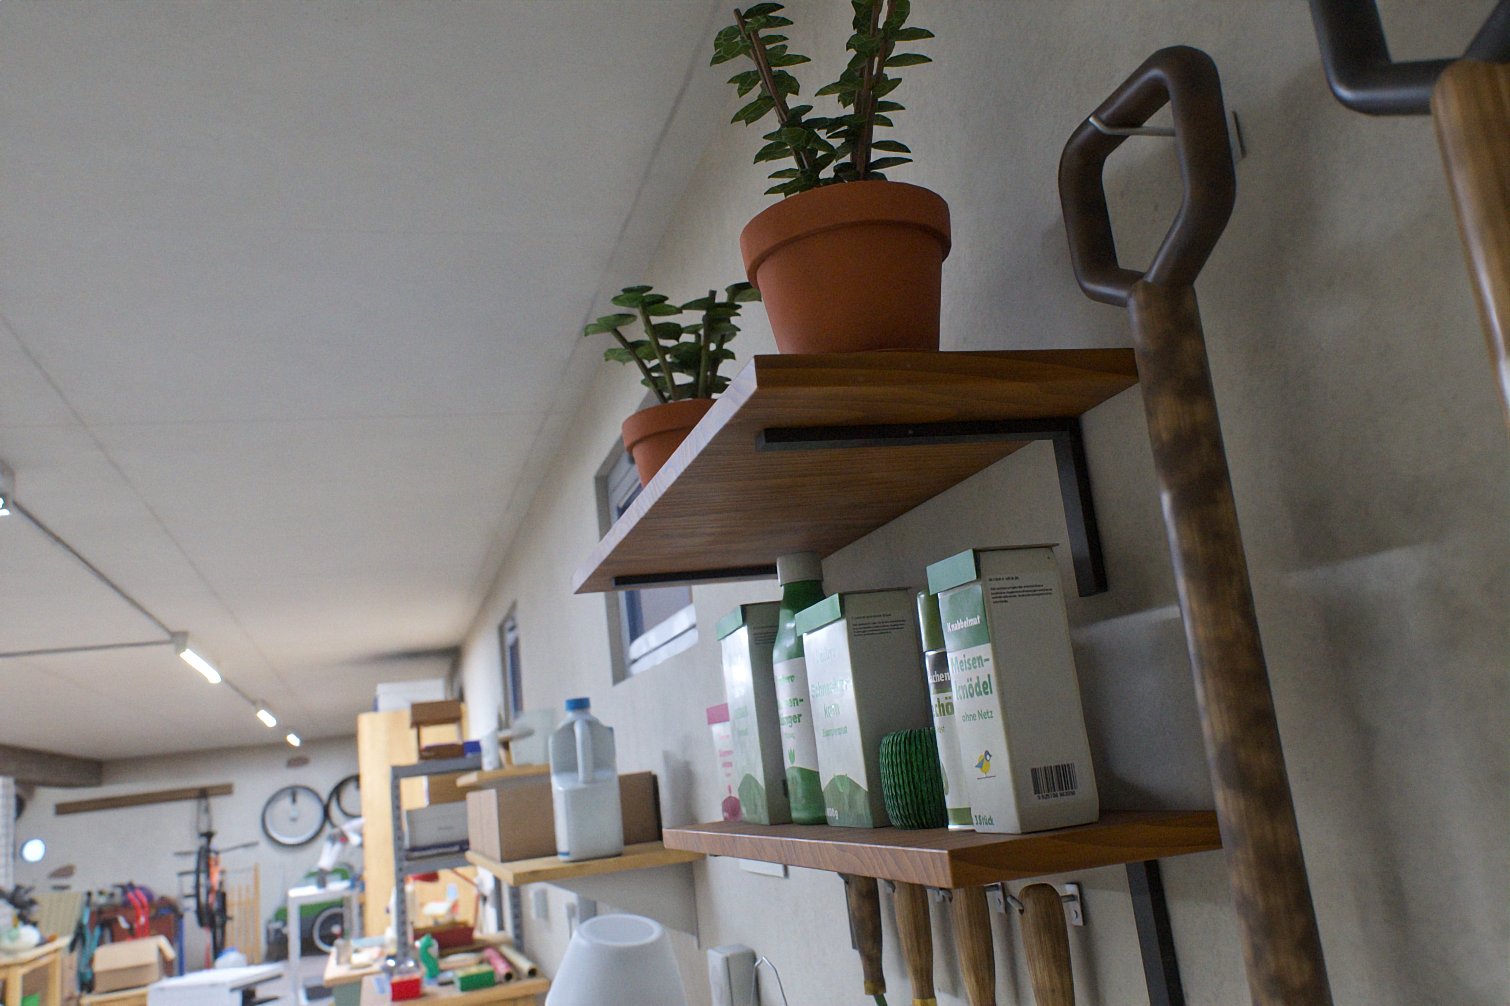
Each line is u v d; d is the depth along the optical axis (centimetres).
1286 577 71.9
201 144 166.9
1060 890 97.6
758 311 162.7
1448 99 49.8
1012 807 77.0
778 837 102.5
